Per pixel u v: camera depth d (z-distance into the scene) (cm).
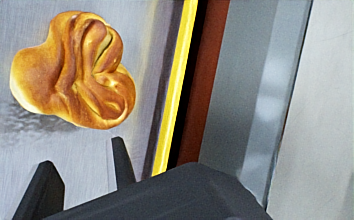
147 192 6.3
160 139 38.0
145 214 5.7
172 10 40.3
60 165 31.1
